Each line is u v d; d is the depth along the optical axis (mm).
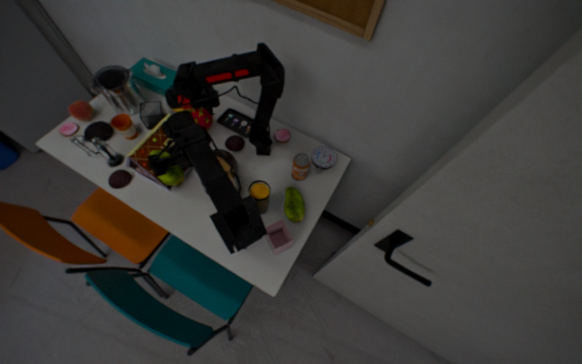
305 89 917
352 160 1105
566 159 271
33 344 1253
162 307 836
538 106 248
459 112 697
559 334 555
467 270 555
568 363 641
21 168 1667
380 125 876
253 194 799
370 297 1188
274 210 928
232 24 846
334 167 1036
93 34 1350
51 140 965
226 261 832
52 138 970
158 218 873
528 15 474
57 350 1254
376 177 1114
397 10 580
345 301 1502
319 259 1598
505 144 296
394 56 667
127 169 943
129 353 1282
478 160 332
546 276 432
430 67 643
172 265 1089
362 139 974
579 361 602
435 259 593
